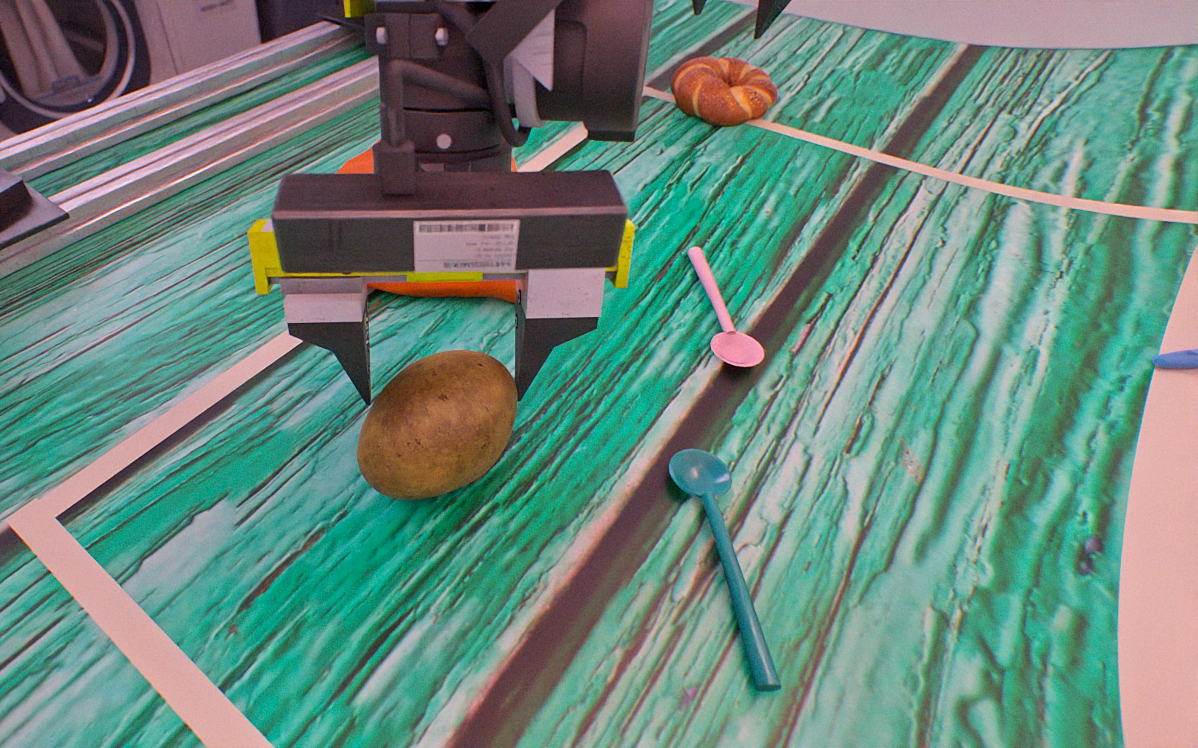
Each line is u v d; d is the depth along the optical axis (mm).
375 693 301
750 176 619
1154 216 556
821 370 441
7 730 294
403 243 238
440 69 276
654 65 806
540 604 330
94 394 434
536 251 242
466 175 250
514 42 245
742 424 409
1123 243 533
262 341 468
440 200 236
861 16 878
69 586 339
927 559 345
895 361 446
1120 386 430
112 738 290
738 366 445
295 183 244
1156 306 482
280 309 492
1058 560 347
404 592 335
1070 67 760
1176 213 557
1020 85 740
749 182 611
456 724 292
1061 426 407
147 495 378
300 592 336
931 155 642
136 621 326
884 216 569
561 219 234
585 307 335
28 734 292
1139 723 302
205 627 324
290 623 324
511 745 286
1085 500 372
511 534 357
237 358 456
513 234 237
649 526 360
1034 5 789
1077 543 354
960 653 313
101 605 332
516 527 360
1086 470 385
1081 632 324
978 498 371
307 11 2373
